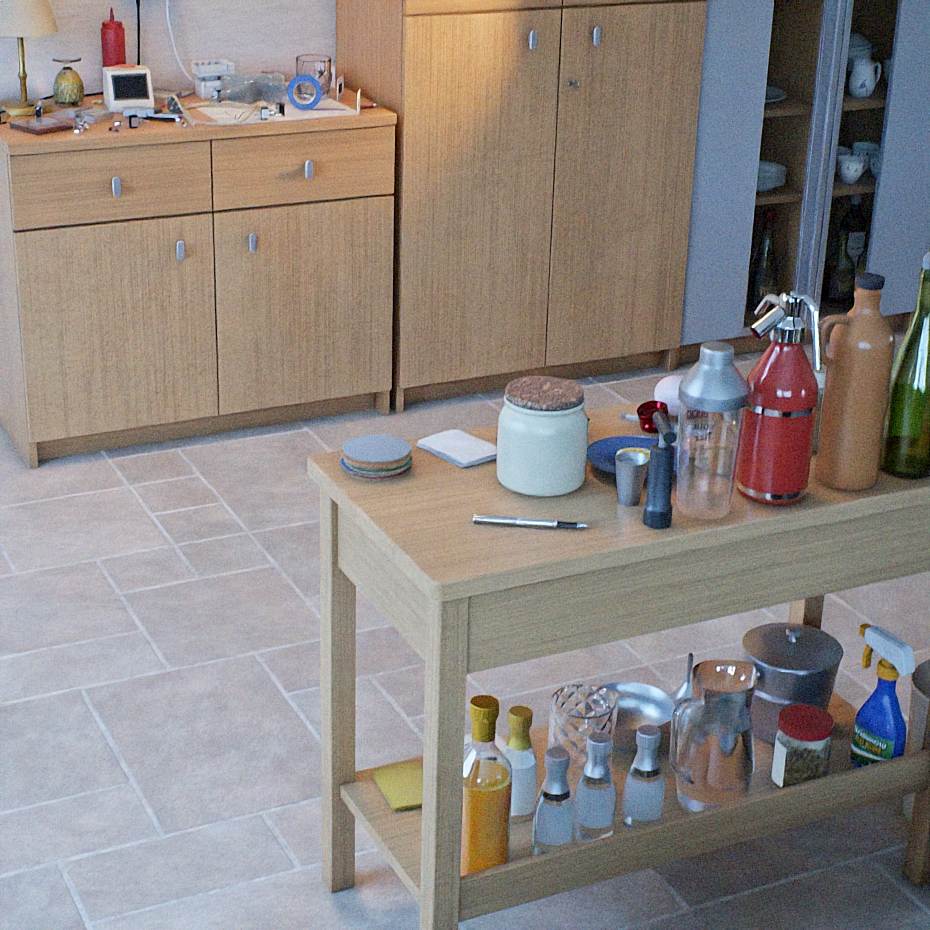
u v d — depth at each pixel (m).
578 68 4.341
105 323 4.047
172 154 3.970
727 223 4.718
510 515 2.302
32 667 3.296
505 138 4.323
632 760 2.716
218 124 4.001
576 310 4.599
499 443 2.366
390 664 3.341
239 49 4.396
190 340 4.154
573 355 4.647
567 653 3.398
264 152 4.063
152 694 3.220
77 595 3.559
